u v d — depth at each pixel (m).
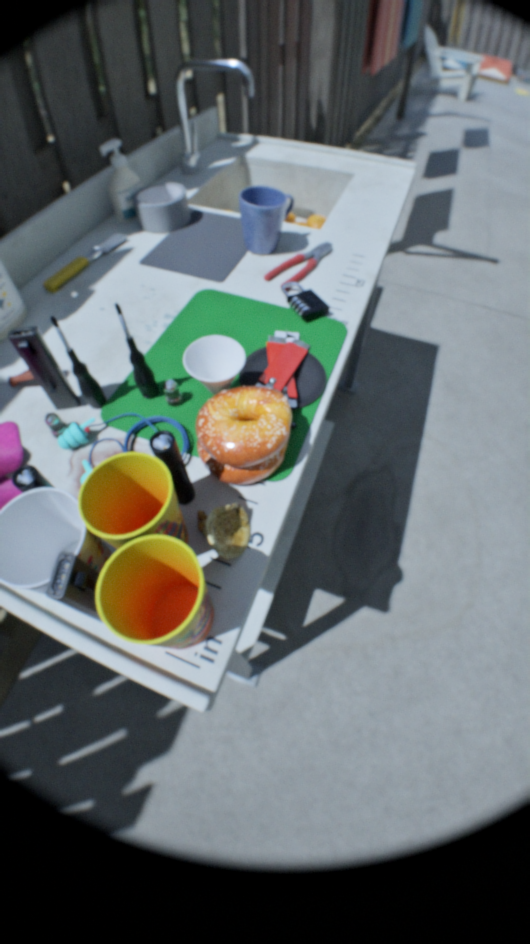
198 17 1.083
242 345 0.617
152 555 0.335
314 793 0.935
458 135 4.036
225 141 1.167
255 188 0.729
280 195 0.729
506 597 1.255
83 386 0.502
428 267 2.385
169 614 0.387
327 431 1.282
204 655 0.368
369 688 1.098
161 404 0.544
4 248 0.645
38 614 0.368
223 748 0.997
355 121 3.478
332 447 1.594
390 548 1.355
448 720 1.043
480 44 6.863
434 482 1.511
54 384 0.497
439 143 3.816
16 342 0.434
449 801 0.910
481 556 1.340
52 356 0.470
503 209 2.945
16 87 0.715
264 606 0.964
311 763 0.980
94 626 0.378
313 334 0.636
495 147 3.881
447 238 2.611
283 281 0.726
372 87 3.759
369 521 1.412
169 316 0.659
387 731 1.029
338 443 1.607
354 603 1.245
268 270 0.746
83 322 0.648
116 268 0.742
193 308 0.668
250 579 0.413
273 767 0.973
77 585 0.280
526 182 3.336
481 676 1.113
